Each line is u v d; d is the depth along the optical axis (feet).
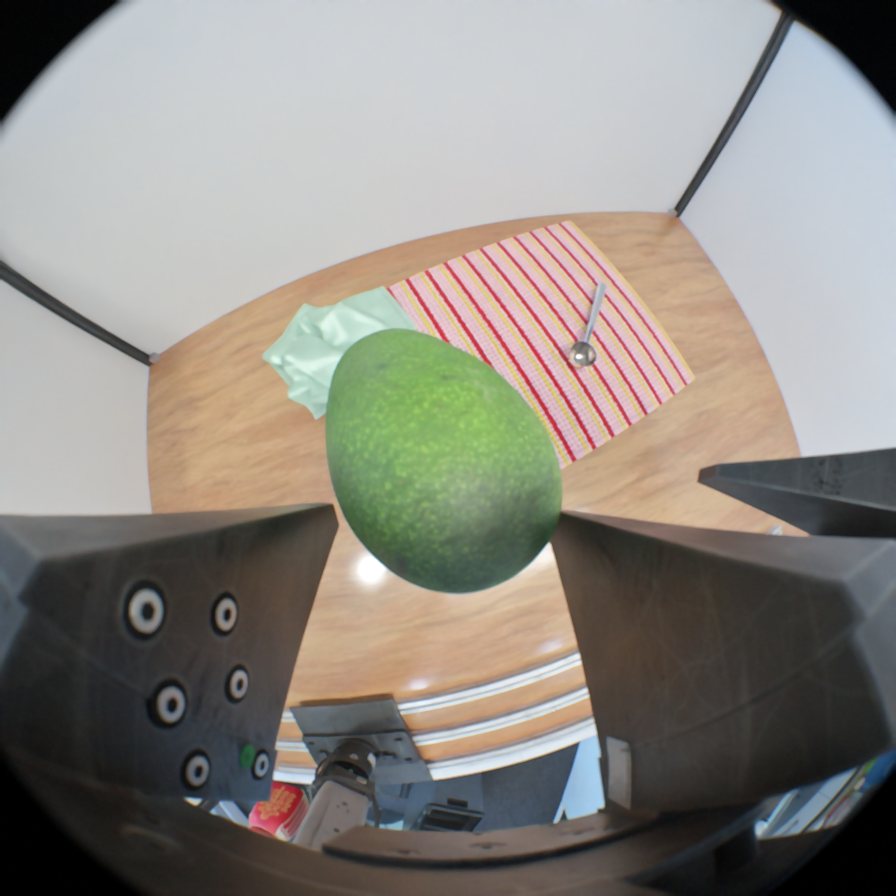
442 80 0.799
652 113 0.958
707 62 0.478
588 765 2.779
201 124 0.594
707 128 0.966
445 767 1.125
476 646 1.336
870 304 0.596
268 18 0.288
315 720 1.174
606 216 1.833
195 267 1.288
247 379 1.642
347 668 1.320
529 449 0.249
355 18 0.416
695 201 1.603
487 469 0.228
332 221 1.449
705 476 0.271
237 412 1.603
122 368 1.426
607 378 1.566
